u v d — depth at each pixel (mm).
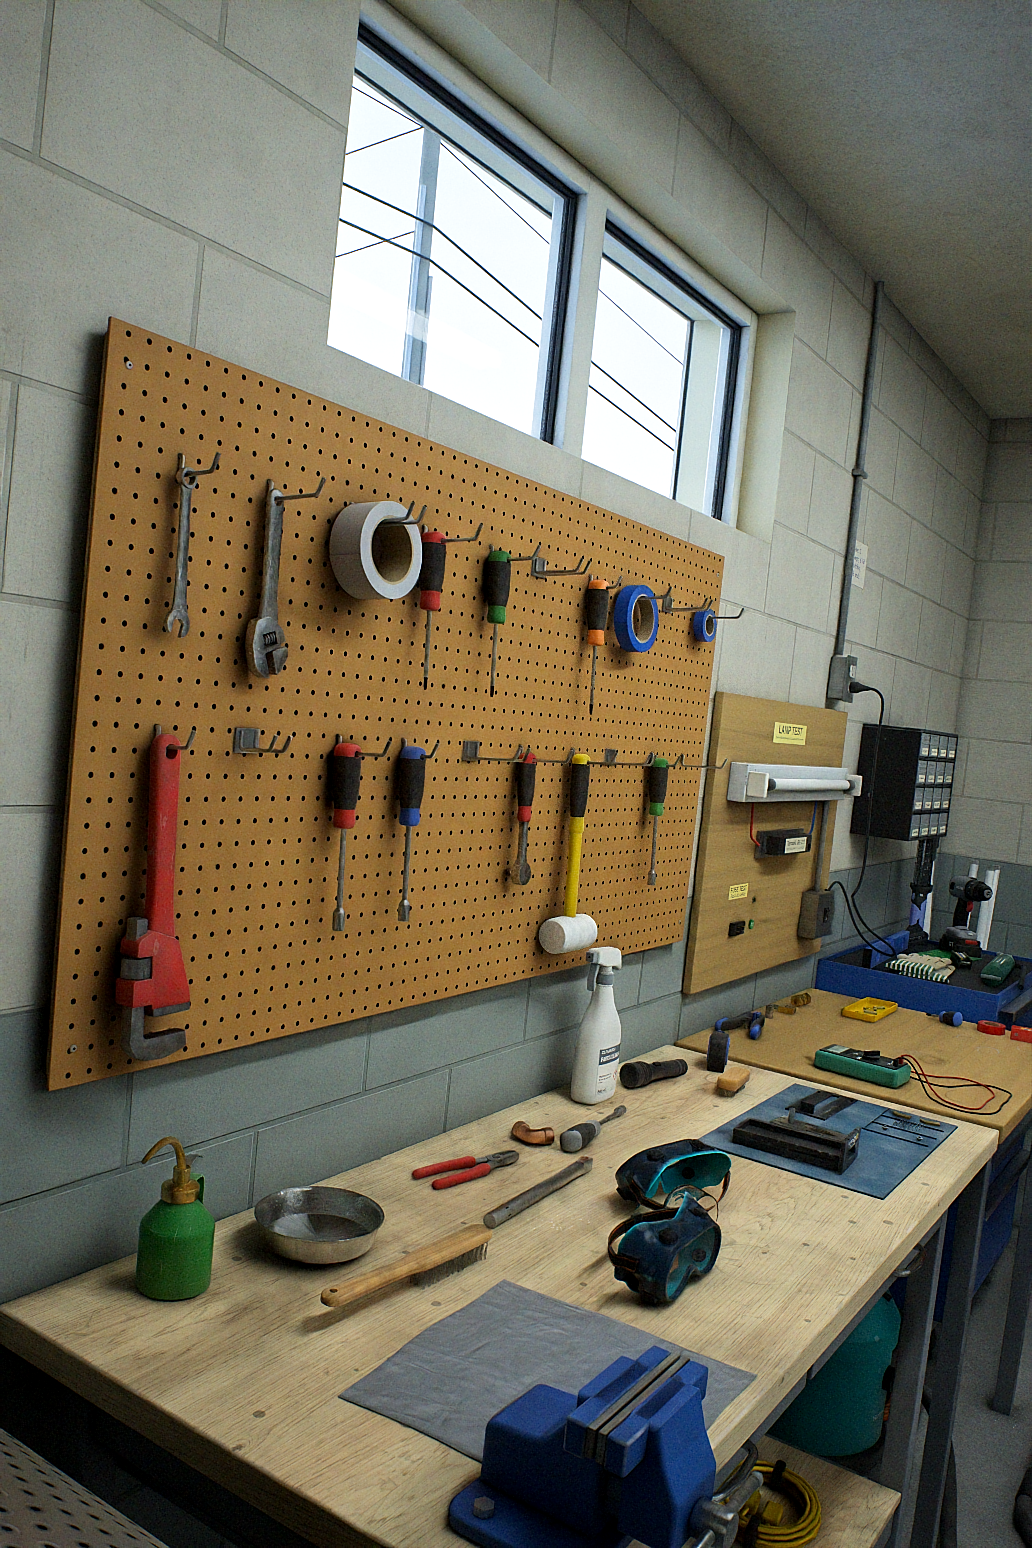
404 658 1568
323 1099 1573
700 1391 966
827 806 2958
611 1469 866
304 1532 953
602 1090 2011
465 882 1742
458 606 1651
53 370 1124
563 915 1986
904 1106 2167
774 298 2493
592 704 1923
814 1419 2424
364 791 1533
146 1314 1202
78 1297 1219
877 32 1888
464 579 1655
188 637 1267
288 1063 1509
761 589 2569
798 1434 2432
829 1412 2421
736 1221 1584
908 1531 2344
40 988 1193
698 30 1939
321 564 1420
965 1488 2501
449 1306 1284
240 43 1256
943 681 3890
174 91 1195
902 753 3179
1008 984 3117
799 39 1933
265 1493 978
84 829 1186
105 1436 1181
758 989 2831
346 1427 1050
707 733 2426
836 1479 2098
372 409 1496
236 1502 1078
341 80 1383
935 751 3290
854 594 3070
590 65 1804
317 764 1455
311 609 1415
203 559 1271
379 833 1567
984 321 3124
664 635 2169
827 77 2038
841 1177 1771
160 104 1184
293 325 1369
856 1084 2278
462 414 1647
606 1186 1661
